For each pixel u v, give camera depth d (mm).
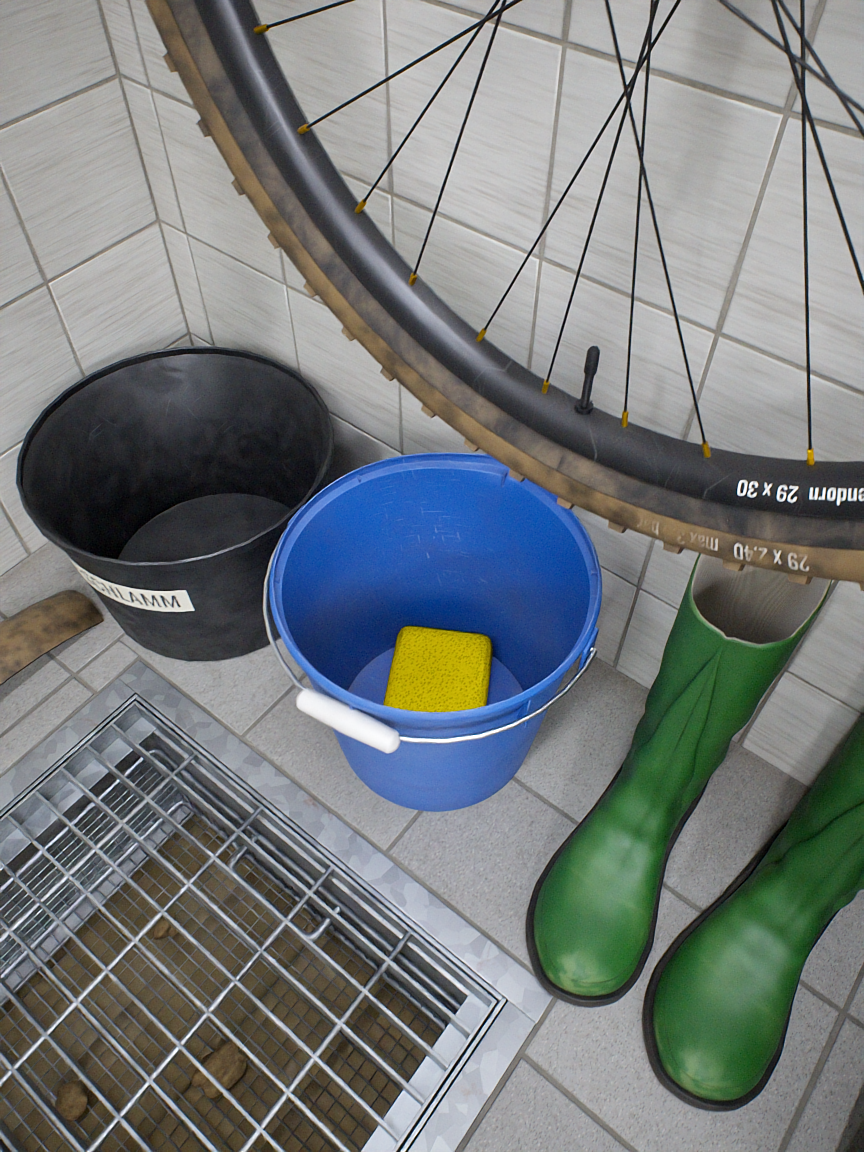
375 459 1026
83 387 967
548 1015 776
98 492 1026
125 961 1008
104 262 966
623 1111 733
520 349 764
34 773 914
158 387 1014
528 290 716
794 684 816
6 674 943
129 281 1004
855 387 591
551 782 907
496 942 813
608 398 735
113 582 863
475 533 882
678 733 696
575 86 581
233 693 971
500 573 903
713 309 620
